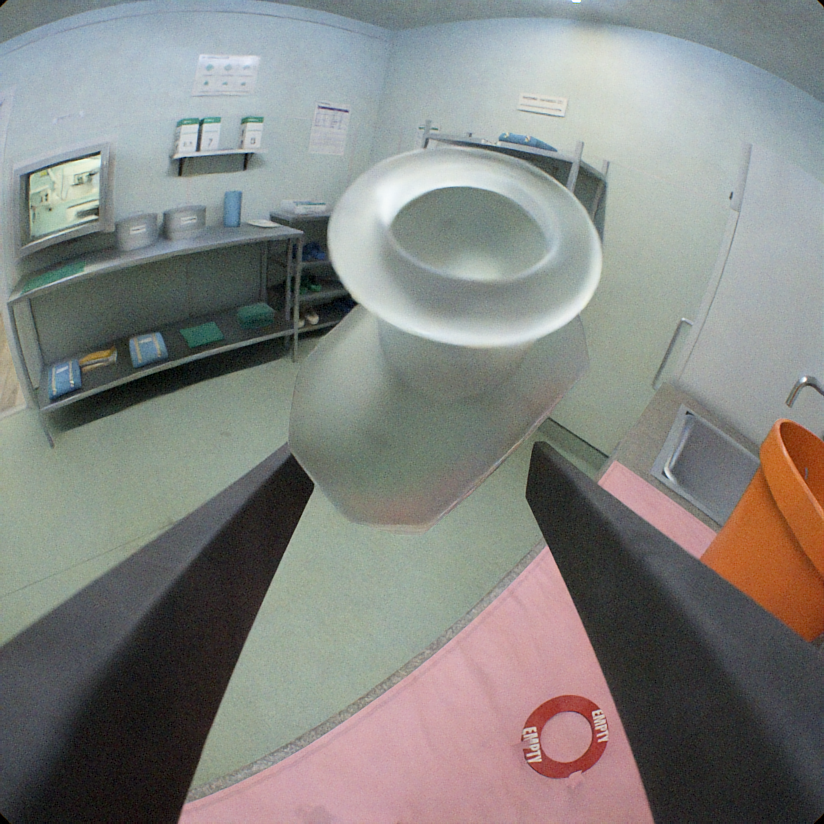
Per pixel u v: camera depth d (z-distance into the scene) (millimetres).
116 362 1725
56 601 843
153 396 1939
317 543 1429
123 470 1465
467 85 1758
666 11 604
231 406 2005
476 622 367
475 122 1850
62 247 1350
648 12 694
